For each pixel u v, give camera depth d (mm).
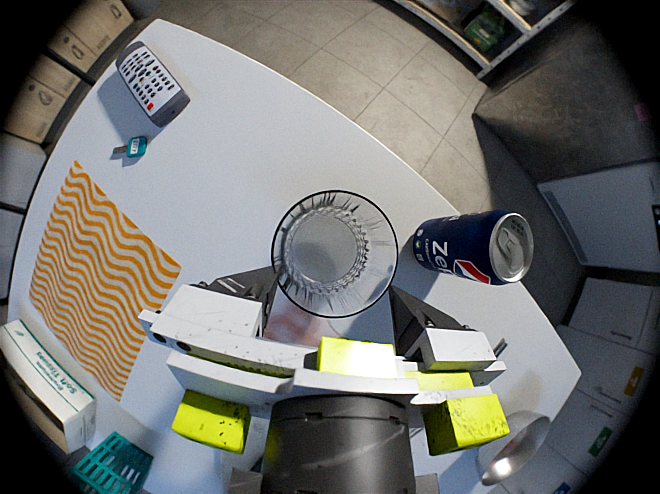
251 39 892
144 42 195
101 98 193
